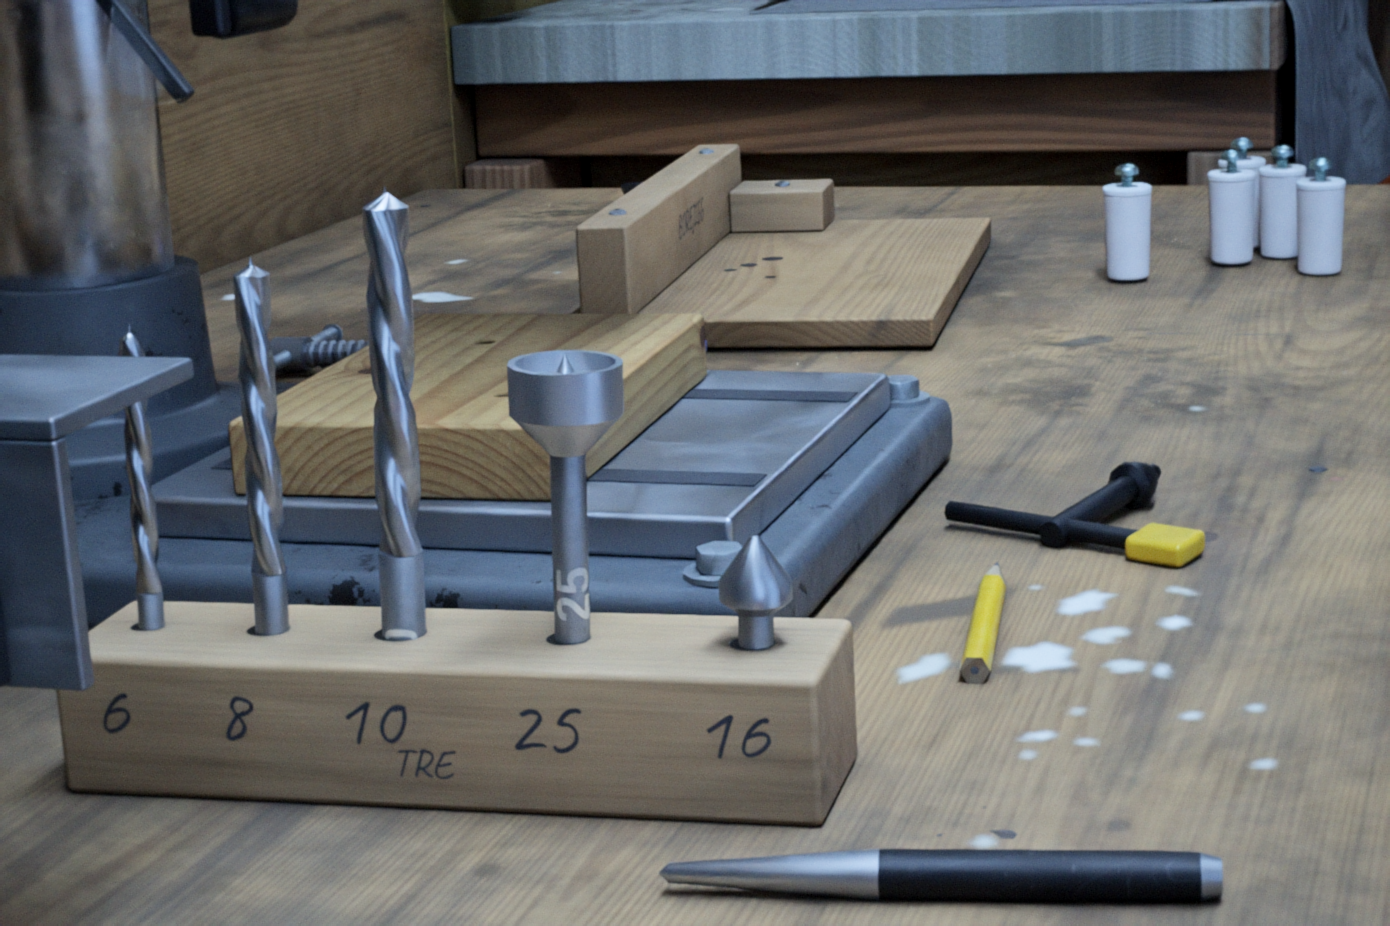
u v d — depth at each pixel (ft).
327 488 2.267
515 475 2.217
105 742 1.887
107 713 1.879
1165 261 3.805
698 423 2.475
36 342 2.494
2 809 1.885
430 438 2.229
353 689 1.827
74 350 2.495
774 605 1.788
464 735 1.815
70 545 1.442
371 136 4.742
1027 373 3.121
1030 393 3.016
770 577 1.788
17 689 2.151
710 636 1.842
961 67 4.757
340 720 1.836
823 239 3.880
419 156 4.947
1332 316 3.356
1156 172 5.024
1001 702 1.997
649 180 3.702
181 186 4.085
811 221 3.946
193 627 1.926
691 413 2.517
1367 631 2.117
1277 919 1.592
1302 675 2.022
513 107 5.145
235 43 4.240
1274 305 3.446
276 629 1.897
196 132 4.125
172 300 2.545
